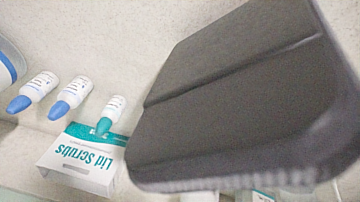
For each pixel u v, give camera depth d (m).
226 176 0.080
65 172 0.318
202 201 0.319
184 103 0.118
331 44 0.089
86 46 0.263
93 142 0.356
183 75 0.140
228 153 0.076
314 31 0.091
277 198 0.378
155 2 0.206
